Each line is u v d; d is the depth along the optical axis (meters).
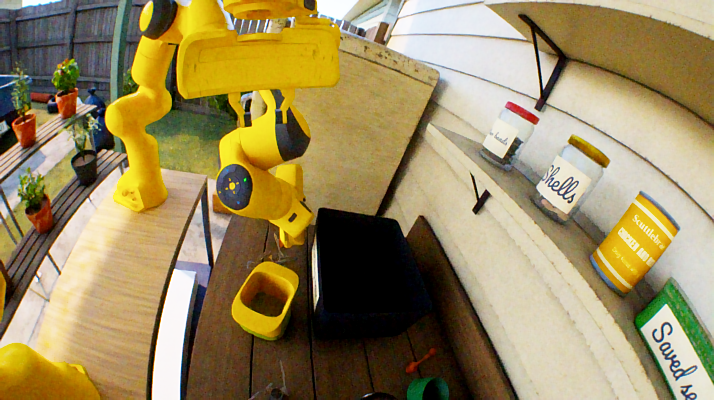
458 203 0.697
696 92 0.107
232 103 0.246
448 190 0.753
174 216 0.646
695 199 0.145
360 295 0.561
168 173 0.779
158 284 0.454
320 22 0.251
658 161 0.215
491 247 0.549
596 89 0.333
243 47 0.218
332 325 0.408
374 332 0.473
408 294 0.548
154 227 0.573
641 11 0.109
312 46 0.253
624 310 0.154
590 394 0.221
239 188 0.322
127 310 0.352
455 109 0.773
